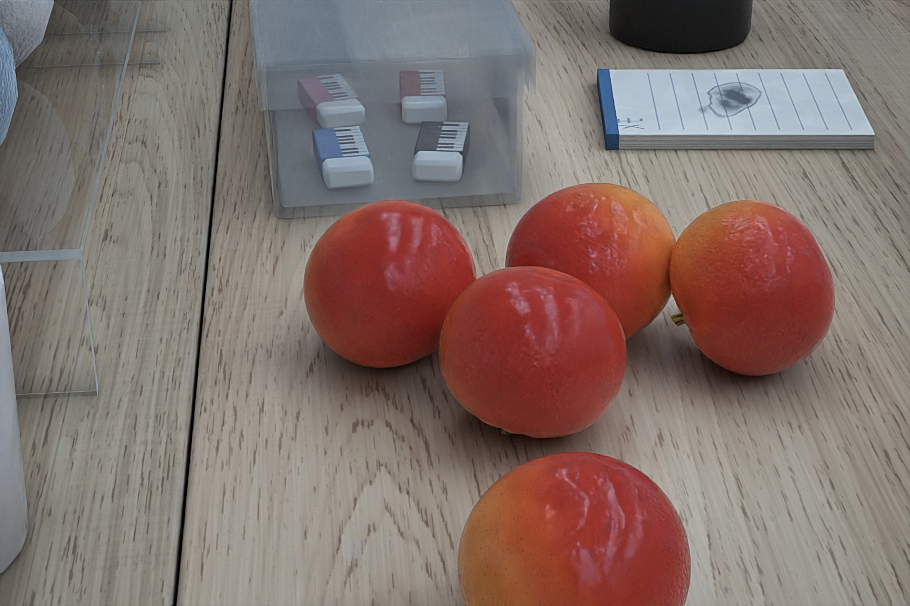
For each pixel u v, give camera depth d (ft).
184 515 1.962
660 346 2.233
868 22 3.342
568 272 2.124
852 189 2.658
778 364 2.094
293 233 2.538
